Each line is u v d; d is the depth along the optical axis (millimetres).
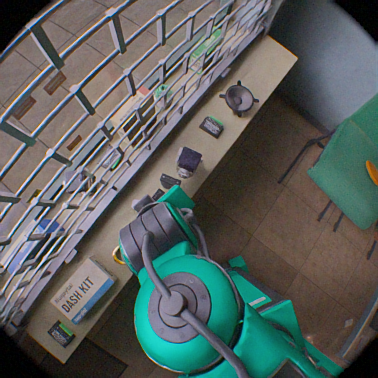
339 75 1141
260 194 1485
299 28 1065
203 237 214
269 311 616
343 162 1048
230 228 1426
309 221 1500
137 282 1310
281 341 118
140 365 1235
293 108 1606
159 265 163
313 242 1482
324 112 1446
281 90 1546
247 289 819
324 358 576
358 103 1198
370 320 1350
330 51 1057
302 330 1383
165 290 131
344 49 989
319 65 1179
